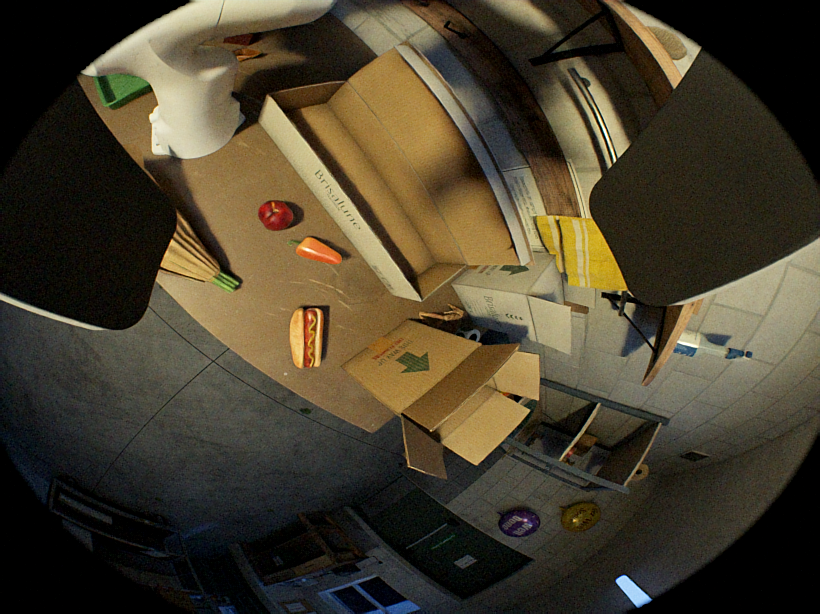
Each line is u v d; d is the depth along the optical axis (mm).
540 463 1823
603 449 1411
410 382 430
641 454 595
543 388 1363
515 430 1330
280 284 426
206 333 1027
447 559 1153
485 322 746
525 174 491
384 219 514
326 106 335
